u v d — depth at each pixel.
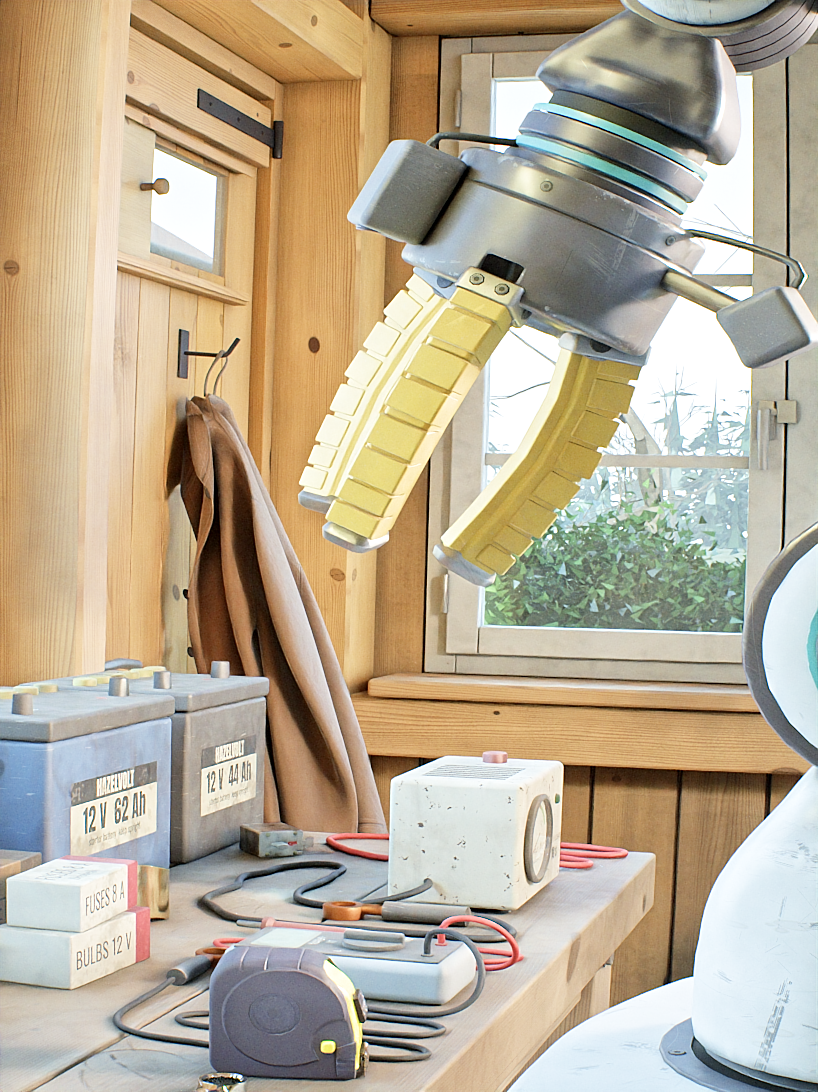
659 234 0.586
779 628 0.556
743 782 2.885
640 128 0.589
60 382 2.019
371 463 0.592
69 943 1.248
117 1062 1.079
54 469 2.022
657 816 2.923
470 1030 1.173
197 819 1.759
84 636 2.024
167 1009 1.212
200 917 1.505
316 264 2.917
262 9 2.481
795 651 0.552
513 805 1.533
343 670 2.910
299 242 2.924
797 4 0.581
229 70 2.706
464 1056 1.128
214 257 2.793
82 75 2.012
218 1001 1.056
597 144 0.587
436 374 0.583
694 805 2.906
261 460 2.901
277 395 2.936
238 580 2.523
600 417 0.633
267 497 2.615
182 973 1.272
